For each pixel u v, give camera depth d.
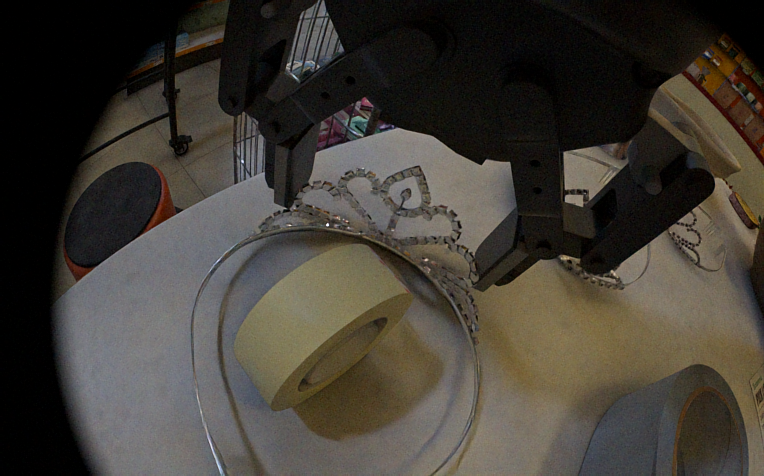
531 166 0.082
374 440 0.123
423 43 0.057
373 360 0.138
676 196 0.079
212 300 0.122
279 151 0.104
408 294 0.104
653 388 0.146
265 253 0.140
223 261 0.122
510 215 0.136
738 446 0.137
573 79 0.063
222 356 0.115
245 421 0.108
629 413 0.144
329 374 0.114
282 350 0.079
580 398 0.165
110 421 0.081
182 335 0.111
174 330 0.110
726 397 0.146
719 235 0.385
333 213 0.162
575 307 0.192
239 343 0.084
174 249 0.123
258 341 0.081
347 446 0.119
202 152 1.012
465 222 0.190
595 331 0.190
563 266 0.204
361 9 0.057
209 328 0.117
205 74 1.211
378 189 0.138
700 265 0.281
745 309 0.321
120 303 0.102
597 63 0.057
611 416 0.156
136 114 0.953
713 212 0.424
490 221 0.198
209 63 1.262
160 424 0.092
